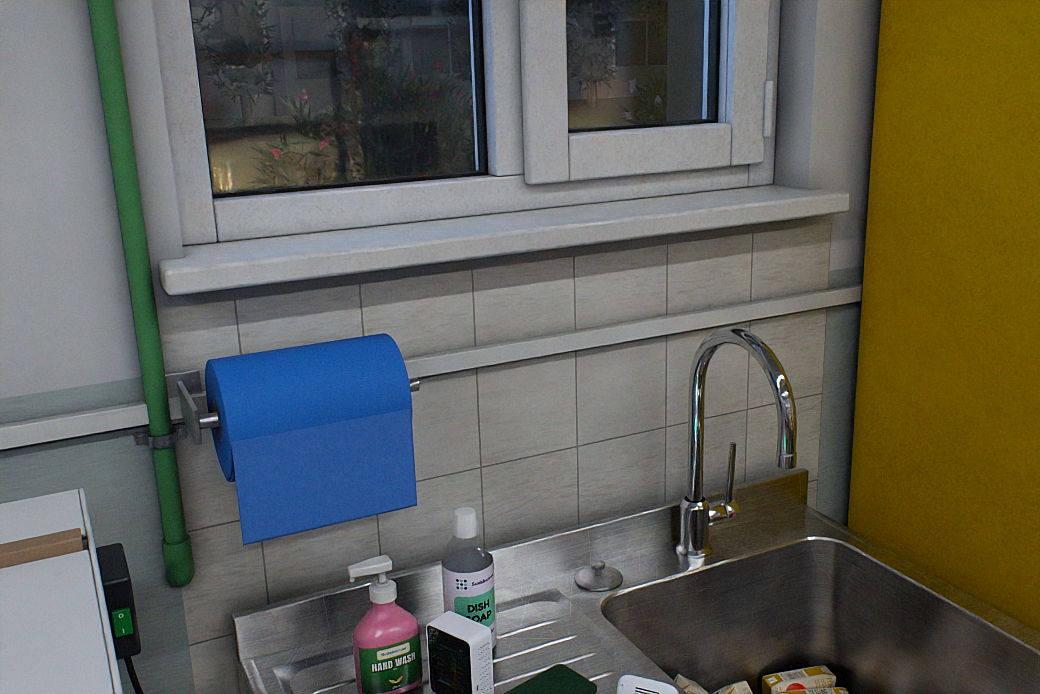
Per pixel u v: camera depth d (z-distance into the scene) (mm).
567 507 1462
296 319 1218
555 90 1356
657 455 1512
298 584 1302
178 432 1185
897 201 1498
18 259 1070
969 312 1412
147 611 1222
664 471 1526
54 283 1091
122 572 921
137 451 1172
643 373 1465
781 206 1429
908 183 1475
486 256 1245
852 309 1618
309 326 1227
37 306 1089
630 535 1482
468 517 1194
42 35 1032
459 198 1355
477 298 1319
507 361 1342
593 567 1408
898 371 1546
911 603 1399
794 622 1544
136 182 1084
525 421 1396
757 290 1523
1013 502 1394
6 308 1076
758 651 1522
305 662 1253
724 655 1493
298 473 1085
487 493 1396
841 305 1605
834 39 1475
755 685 1533
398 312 1274
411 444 1137
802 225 1531
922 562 1561
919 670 1399
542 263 1349
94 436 1147
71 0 1036
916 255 1481
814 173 1518
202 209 1213
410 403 1124
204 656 1268
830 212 1472
